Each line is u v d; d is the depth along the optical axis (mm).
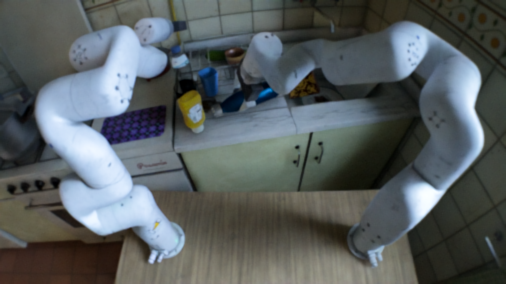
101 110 366
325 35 1165
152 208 574
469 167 658
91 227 510
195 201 876
